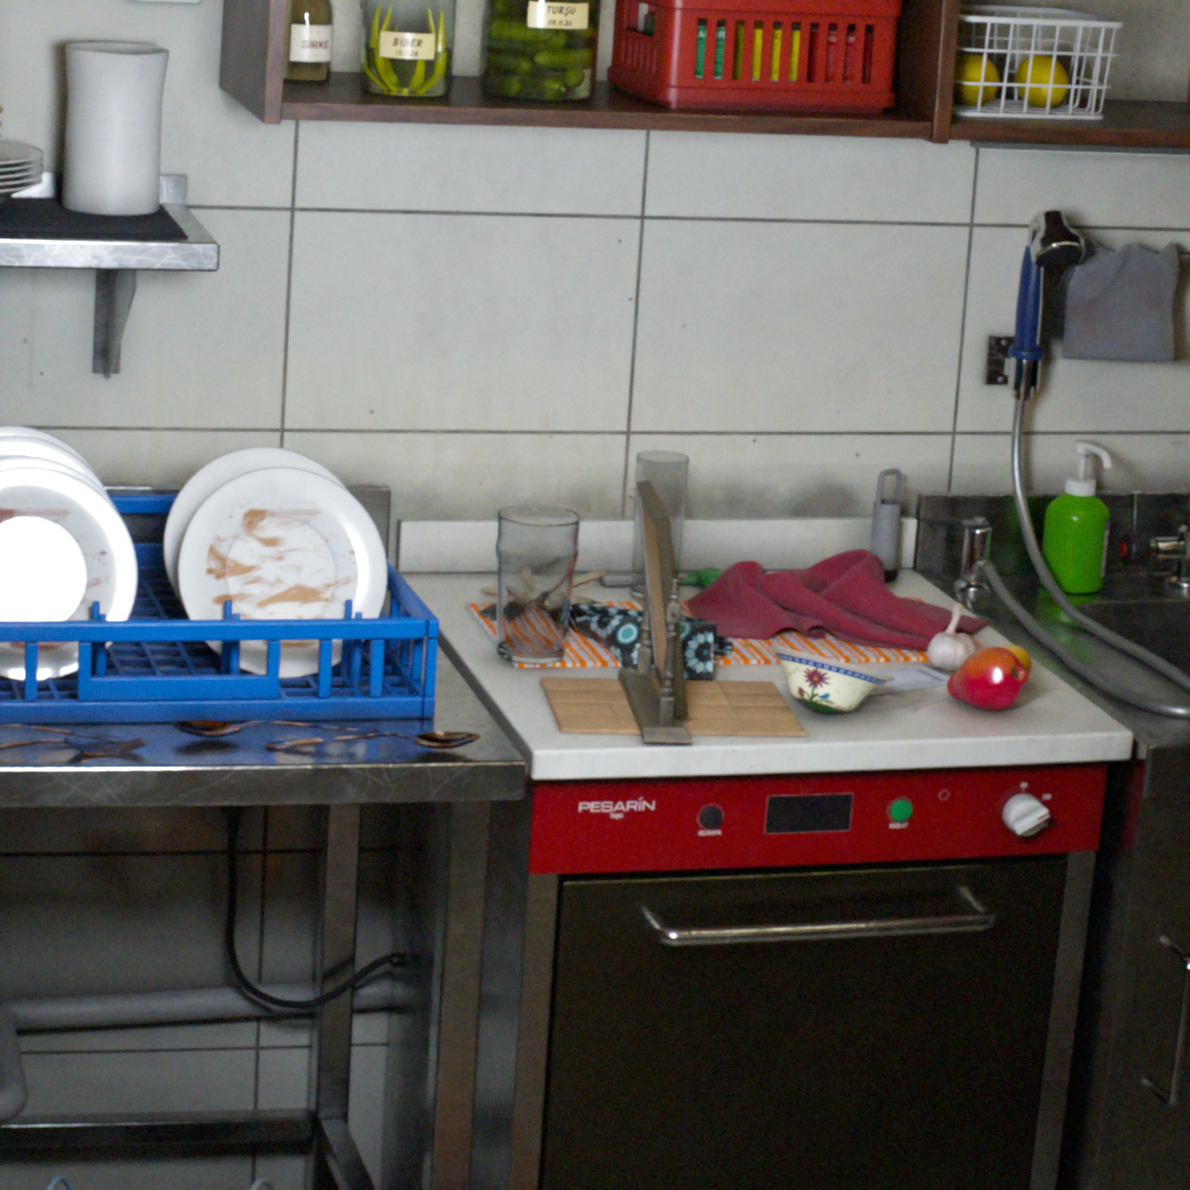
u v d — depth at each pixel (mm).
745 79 3336
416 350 3555
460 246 3549
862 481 3715
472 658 3235
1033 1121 3181
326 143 3493
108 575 3068
